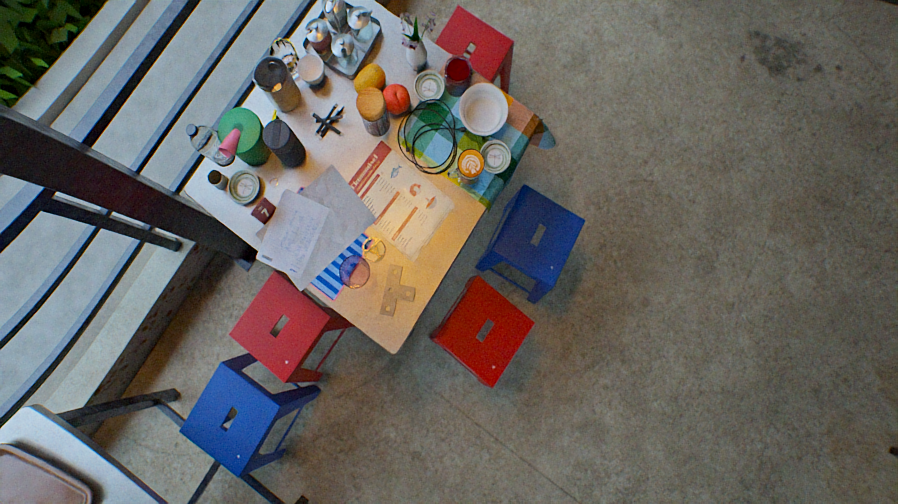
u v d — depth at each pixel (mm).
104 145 2329
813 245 2288
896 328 2236
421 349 2202
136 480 1418
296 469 2124
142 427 2141
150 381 2170
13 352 2188
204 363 2184
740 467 2140
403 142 1558
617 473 2133
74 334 1741
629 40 2428
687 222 2298
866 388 2196
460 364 2195
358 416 2158
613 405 2175
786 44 2435
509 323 1777
